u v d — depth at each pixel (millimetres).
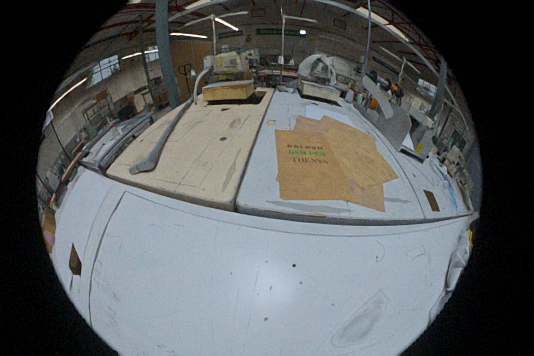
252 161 294
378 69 3702
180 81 2355
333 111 571
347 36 2947
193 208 222
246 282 152
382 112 436
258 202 226
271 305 129
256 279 155
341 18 2066
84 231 134
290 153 309
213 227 207
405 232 166
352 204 219
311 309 120
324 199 226
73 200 185
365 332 63
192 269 158
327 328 92
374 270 140
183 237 191
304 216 215
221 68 506
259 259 175
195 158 304
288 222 208
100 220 177
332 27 2823
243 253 181
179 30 3394
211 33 4021
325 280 147
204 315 112
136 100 3389
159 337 60
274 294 140
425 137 247
